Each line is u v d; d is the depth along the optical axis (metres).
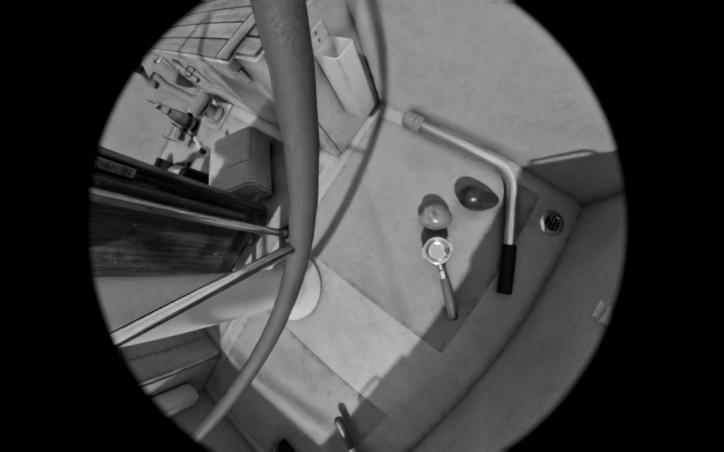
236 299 0.402
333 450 0.550
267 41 0.091
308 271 0.650
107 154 0.242
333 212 0.680
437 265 0.529
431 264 0.568
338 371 0.594
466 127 0.544
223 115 0.933
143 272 0.353
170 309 0.137
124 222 0.284
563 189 0.479
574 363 0.251
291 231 0.215
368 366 0.572
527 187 0.522
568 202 0.480
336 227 0.669
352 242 0.645
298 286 0.270
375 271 0.611
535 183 0.516
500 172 0.534
